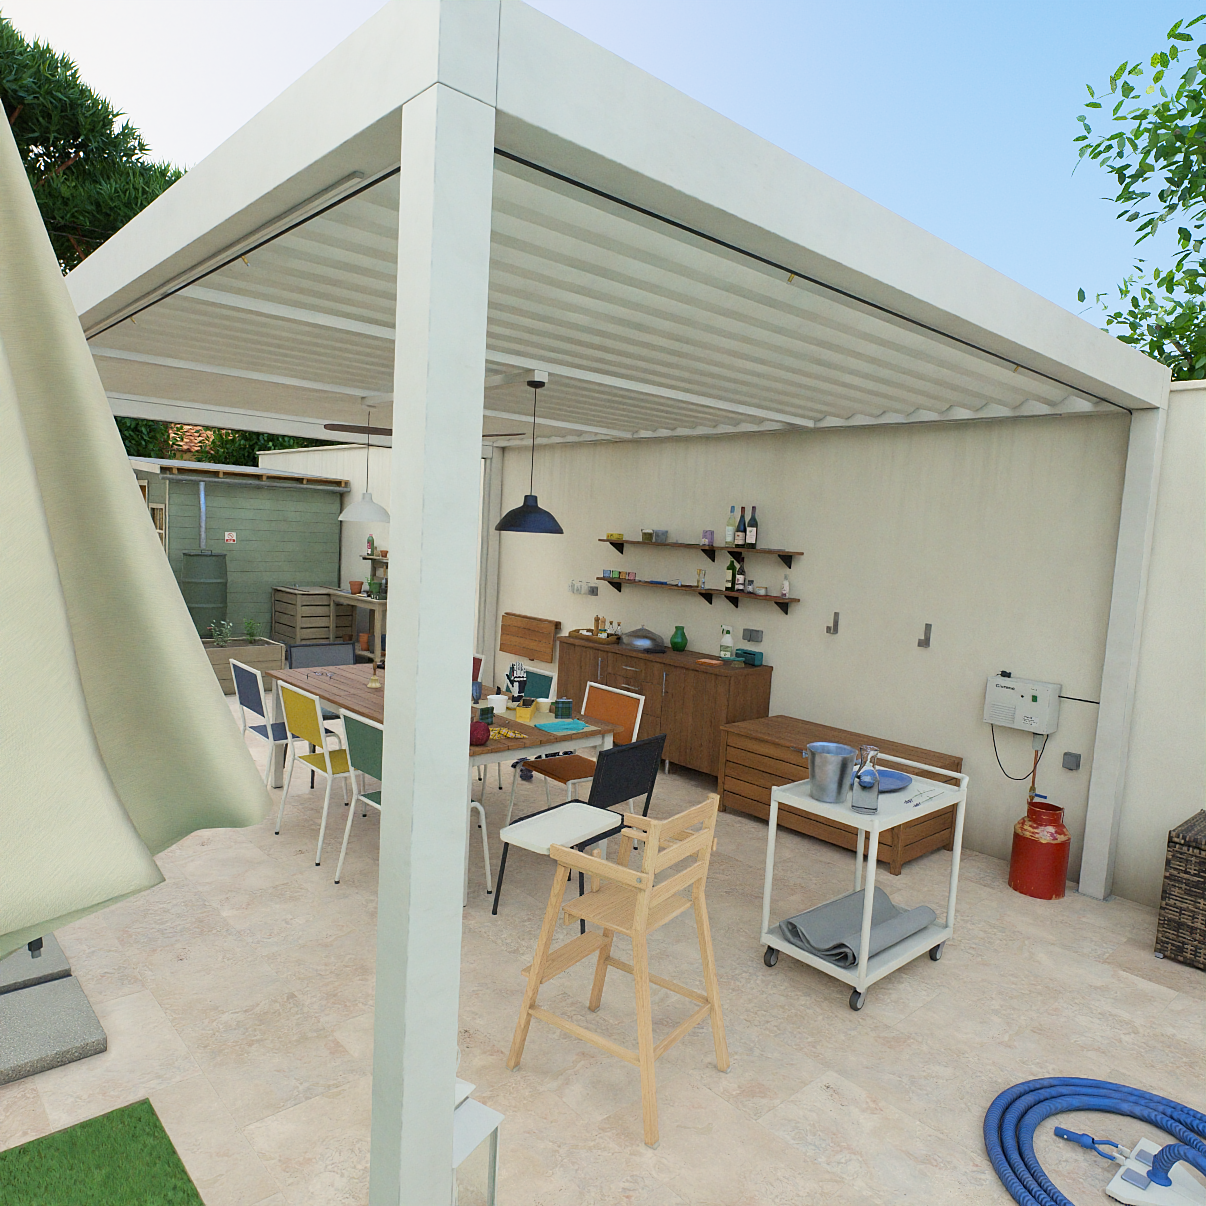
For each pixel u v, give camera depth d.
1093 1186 2.410
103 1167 2.298
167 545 9.613
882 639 5.437
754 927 3.891
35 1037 2.727
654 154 1.777
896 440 5.333
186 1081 2.641
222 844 4.511
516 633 8.154
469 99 1.478
